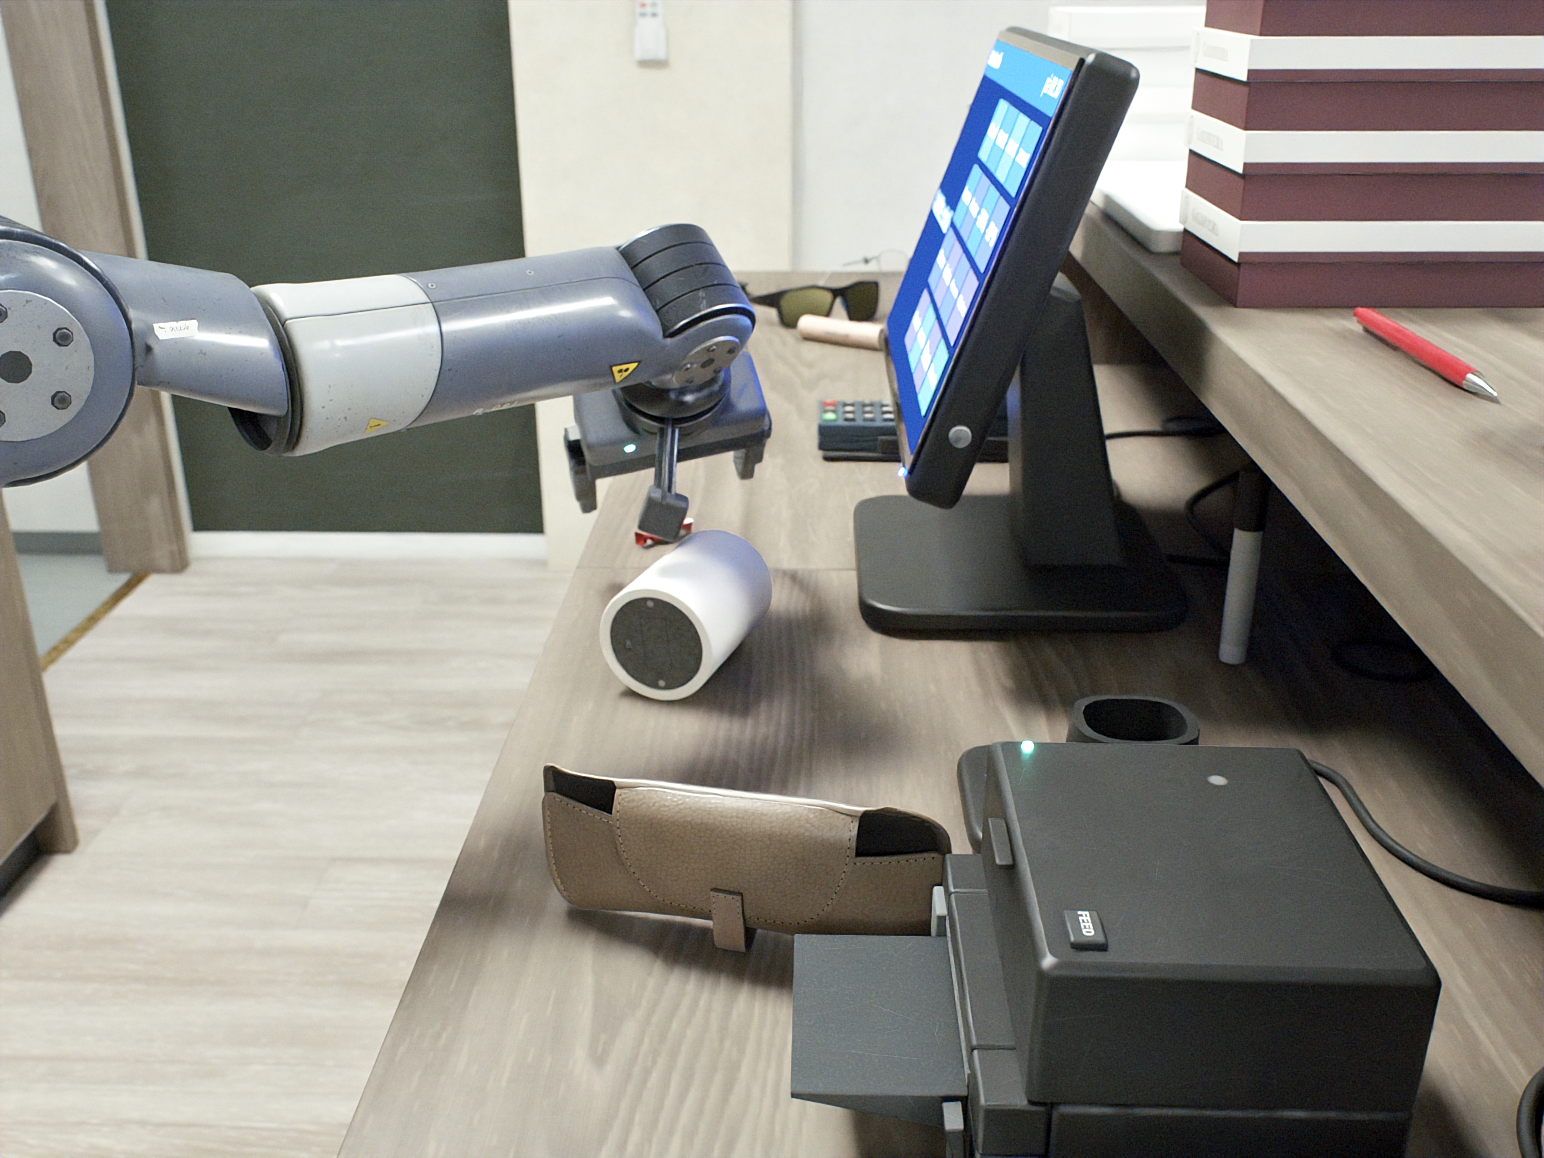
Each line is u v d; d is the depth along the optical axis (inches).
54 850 91.45
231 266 127.67
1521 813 28.69
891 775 30.14
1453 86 28.98
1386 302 30.66
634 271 29.69
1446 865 27.04
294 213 125.74
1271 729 31.88
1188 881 18.47
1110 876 18.55
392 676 114.42
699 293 29.44
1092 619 35.91
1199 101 33.13
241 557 137.74
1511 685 16.48
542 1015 23.28
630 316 28.52
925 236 41.87
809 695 33.47
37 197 121.28
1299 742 31.35
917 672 34.54
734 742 31.46
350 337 25.04
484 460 133.83
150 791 98.55
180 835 93.53
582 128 118.88
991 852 21.23
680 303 29.34
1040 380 36.46
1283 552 41.49
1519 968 24.26
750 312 30.28
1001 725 32.11
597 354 28.30
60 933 84.06
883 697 33.36
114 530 132.59
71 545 138.25
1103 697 28.51
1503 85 28.93
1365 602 38.21
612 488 46.85
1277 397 24.91
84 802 97.29
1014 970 18.73
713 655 32.38
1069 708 32.83
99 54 118.04
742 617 33.85
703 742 31.46
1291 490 24.14
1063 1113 17.65
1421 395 24.48
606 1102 21.49
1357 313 28.66
